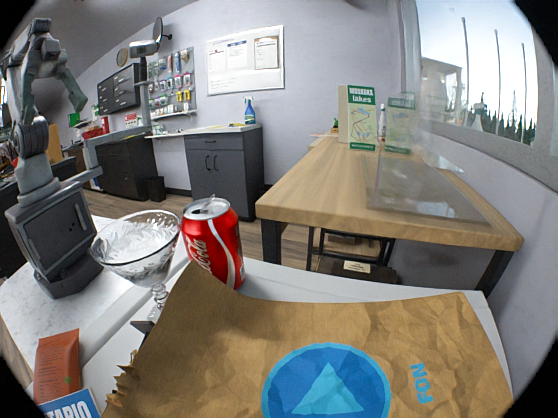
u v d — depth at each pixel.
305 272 0.282
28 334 0.174
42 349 0.098
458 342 0.142
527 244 0.164
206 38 1.761
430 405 0.094
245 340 0.188
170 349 0.148
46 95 2.747
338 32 1.386
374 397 0.120
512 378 0.090
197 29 1.738
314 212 0.276
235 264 0.233
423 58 1.520
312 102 1.737
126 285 0.372
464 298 0.192
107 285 0.362
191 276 0.203
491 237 0.191
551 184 0.127
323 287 0.255
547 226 0.123
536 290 0.120
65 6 0.680
